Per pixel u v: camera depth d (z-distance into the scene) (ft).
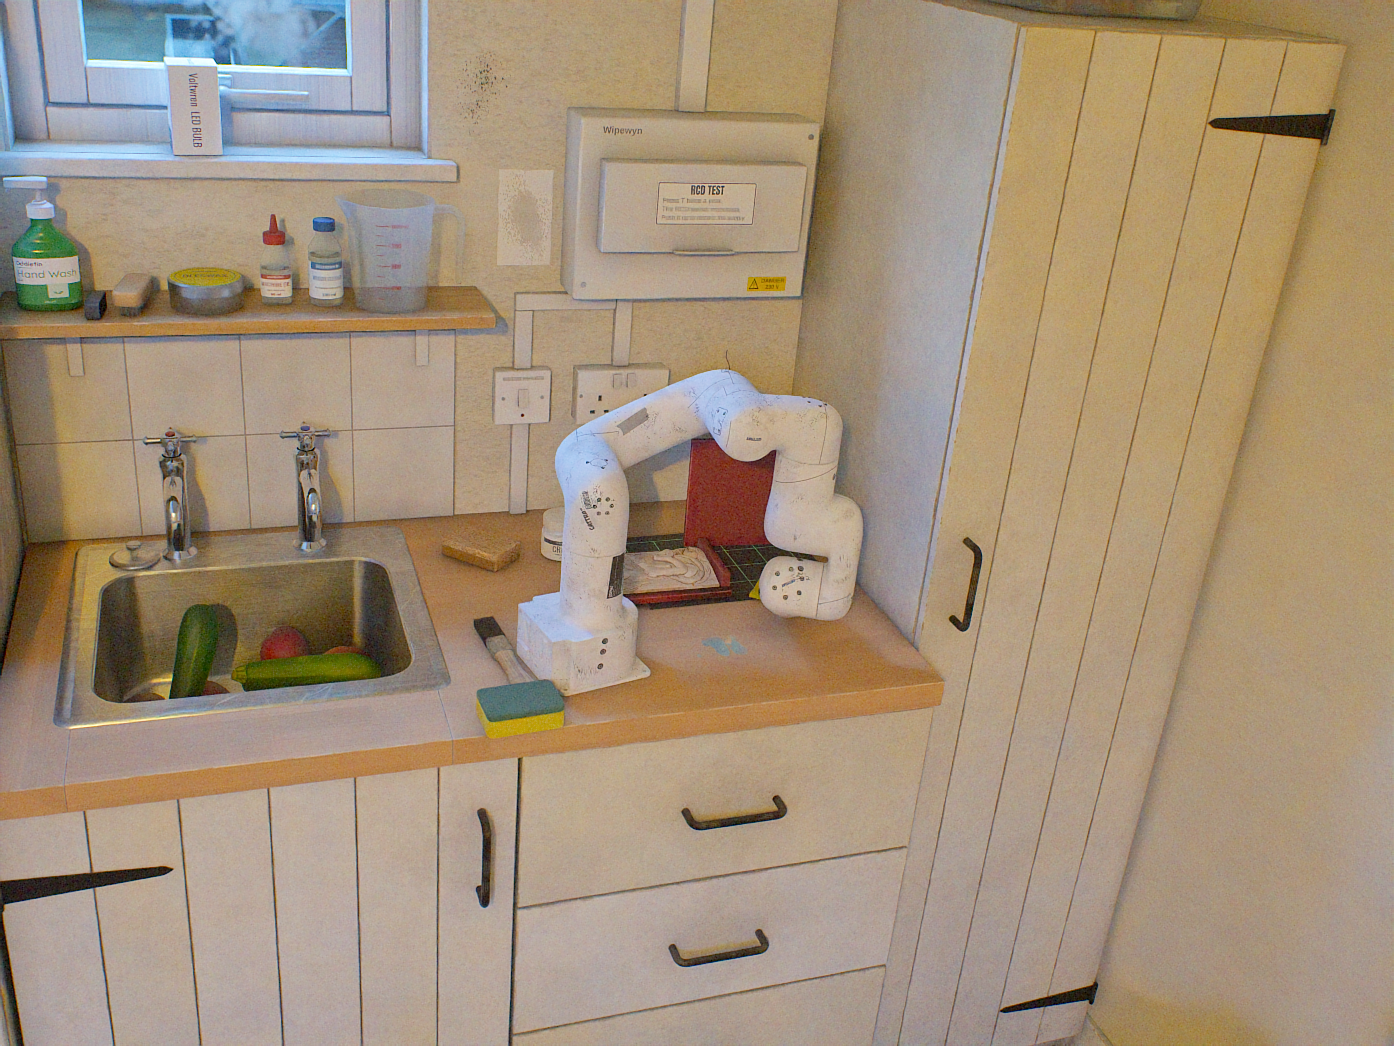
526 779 5.570
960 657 6.398
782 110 6.774
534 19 6.219
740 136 6.470
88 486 6.455
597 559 5.582
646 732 5.620
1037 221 5.527
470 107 6.294
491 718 5.315
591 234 6.443
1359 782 5.913
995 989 7.518
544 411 6.968
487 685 5.700
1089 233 5.630
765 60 6.639
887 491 6.467
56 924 5.172
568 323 6.894
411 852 5.551
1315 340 5.984
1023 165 5.398
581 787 5.677
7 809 4.864
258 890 5.395
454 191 6.434
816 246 7.036
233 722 5.319
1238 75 5.534
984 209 5.506
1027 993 7.621
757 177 6.465
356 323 6.053
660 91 6.541
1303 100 5.684
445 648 5.936
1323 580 6.031
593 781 5.683
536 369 6.878
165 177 5.908
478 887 5.724
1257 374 6.237
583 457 5.597
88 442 6.368
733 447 5.521
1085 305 5.776
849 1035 6.881
